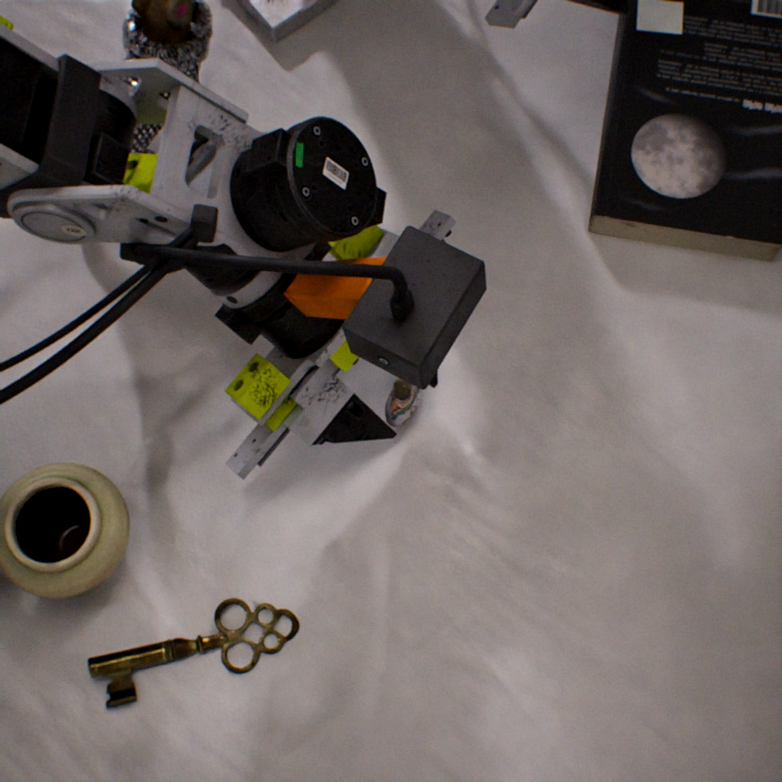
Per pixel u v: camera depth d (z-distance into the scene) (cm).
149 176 66.9
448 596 78.0
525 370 82.6
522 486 80.2
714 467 80.5
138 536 79.2
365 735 75.3
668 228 83.1
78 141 59.4
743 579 78.2
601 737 75.3
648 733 75.3
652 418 81.6
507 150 87.8
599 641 77.1
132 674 76.5
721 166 84.4
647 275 84.8
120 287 59.3
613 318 83.8
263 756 75.0
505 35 90.8
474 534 79.2
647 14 88.1
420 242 61.8
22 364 82.9
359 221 62.4
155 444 81.1
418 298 60.7
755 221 83.1
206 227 59.0
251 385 70.4
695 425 81.4
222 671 76.6
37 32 90.9
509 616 77.6
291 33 90.9
